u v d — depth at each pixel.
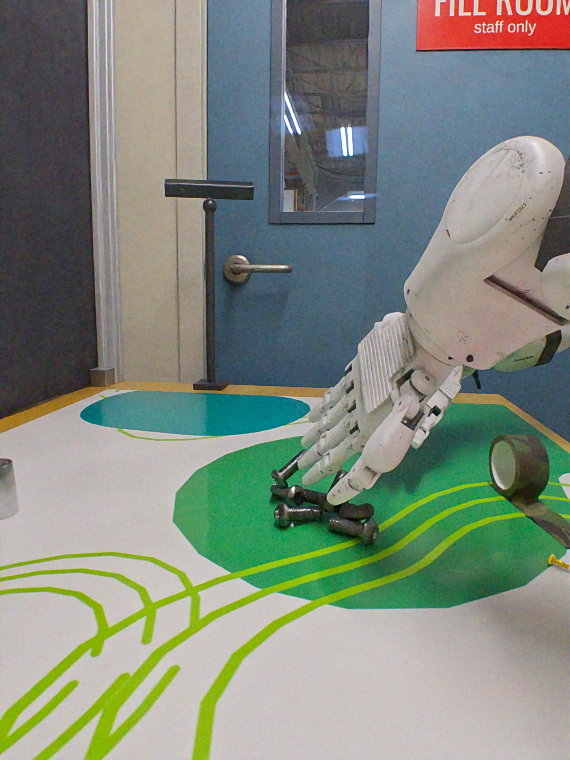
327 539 0.399
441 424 0.756
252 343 1.169
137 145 1.118
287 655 0.268
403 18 1.003
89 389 0.985
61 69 0.868
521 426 0.749
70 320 0.942
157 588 0.328
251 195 0.962
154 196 1.132
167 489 0.494
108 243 0.998
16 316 0.794
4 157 0.740
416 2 0.994
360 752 0.208
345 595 0.324
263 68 1.060
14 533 0.396
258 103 1.075
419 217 1.068
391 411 0.343
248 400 0.904
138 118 1.107
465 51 0.998
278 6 1.030
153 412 0.804
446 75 1.011
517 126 1.009
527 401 1.101
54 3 0.834
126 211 1.147
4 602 0.306
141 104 1.100
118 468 0.549
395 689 0.244
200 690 0.242
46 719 0.220
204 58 1.072
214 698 0.237
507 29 0.976
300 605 0.313
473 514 0.446
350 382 0.402
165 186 0.928
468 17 0.982
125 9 1.069
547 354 0.648
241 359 1.179
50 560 0.358
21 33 0.758
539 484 0.462
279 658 0.266
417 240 1.077
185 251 1.137
